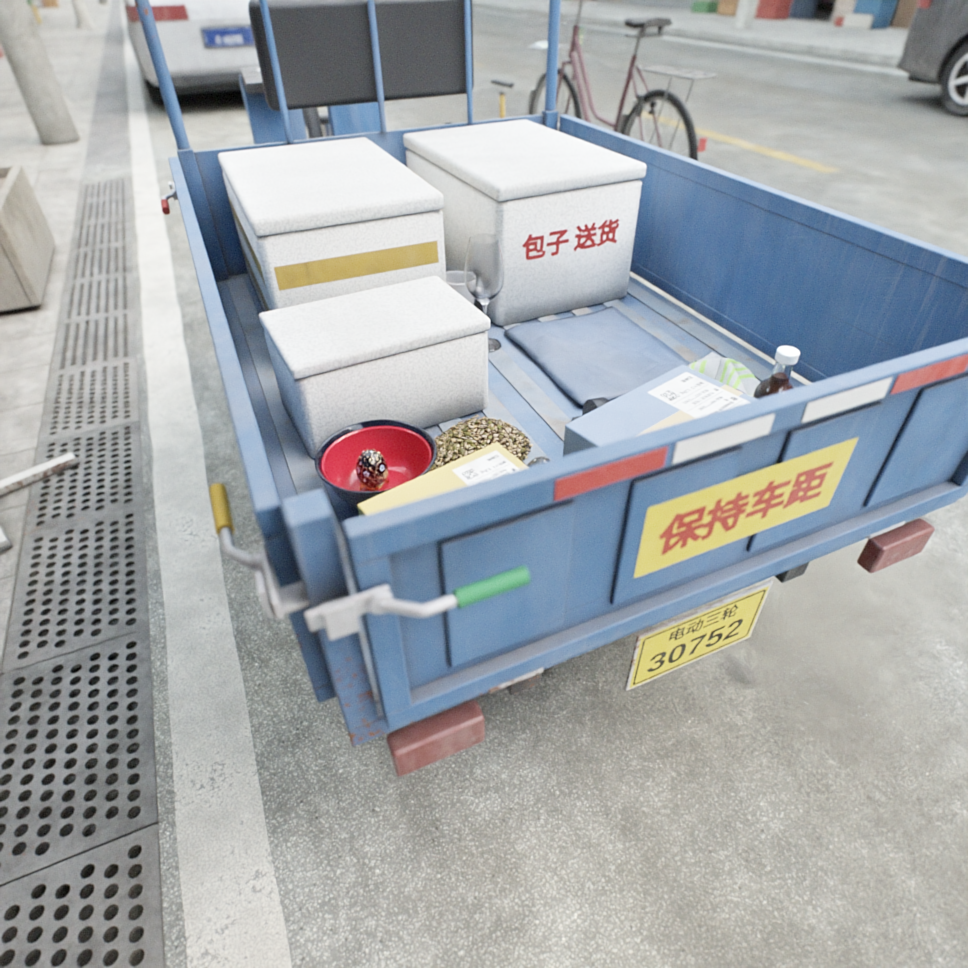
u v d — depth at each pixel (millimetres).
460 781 1210
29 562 1663
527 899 1058
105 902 1063
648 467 604
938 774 1209
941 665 1391
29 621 1527
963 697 1332
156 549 1693
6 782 1248
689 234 1424
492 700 1340
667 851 1112
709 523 732
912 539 1012
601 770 1223
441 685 699
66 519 1789
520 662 722
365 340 1012
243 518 1782
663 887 1069
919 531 1019
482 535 583
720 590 818
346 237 1183
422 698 688
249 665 1413
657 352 1332
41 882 1088
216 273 1647
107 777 1226
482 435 1075
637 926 1027
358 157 1430
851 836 1127
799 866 1091
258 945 1014
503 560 617
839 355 1154
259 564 572
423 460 985
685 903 1051
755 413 628
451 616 636
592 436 890
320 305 1114
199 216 1555
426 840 1131
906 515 921
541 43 3788
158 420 2161
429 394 1094
